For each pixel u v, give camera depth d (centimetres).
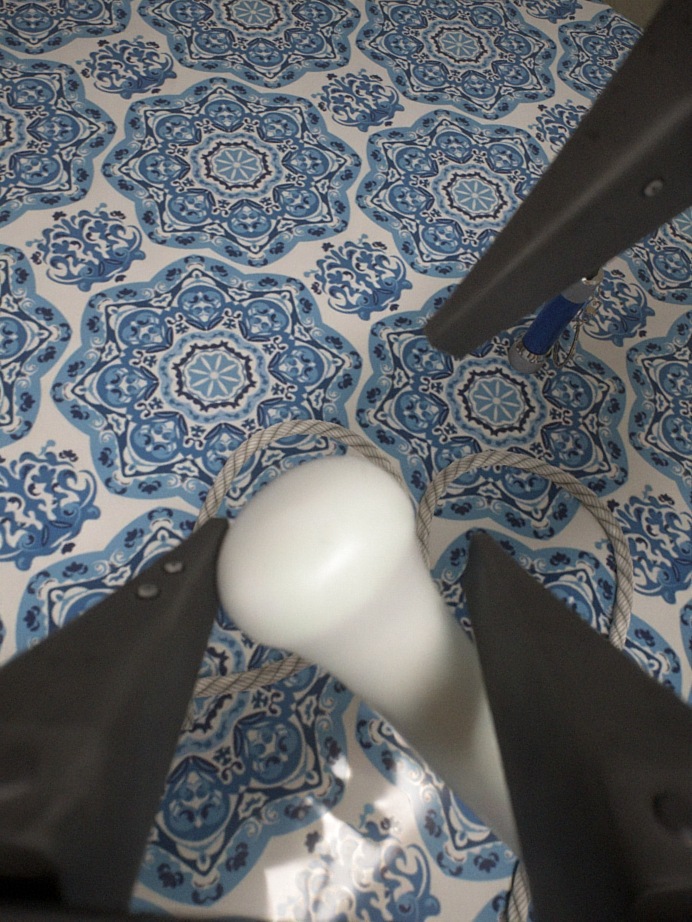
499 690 9.9
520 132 47.6
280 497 10.9
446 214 43.1
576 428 37.5
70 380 34.2
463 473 35.3
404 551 10.4
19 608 29.2
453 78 49.1
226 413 34.7
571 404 38.2
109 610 8.9
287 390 35.8
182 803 27.0
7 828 5.5
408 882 26.9
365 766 28.5
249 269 38.9
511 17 53.5
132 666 7.7
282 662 29.1
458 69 49.7
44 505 31.3
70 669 7.5
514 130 47.6
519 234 10.9
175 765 27.5
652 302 42.5
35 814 5.6
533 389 38.2
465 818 28.2
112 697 7.1
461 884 27.2
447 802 28.4
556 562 33.9
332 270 39.8
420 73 48.8
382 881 26.8
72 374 34.4
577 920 6.4
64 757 6.2
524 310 12.2
